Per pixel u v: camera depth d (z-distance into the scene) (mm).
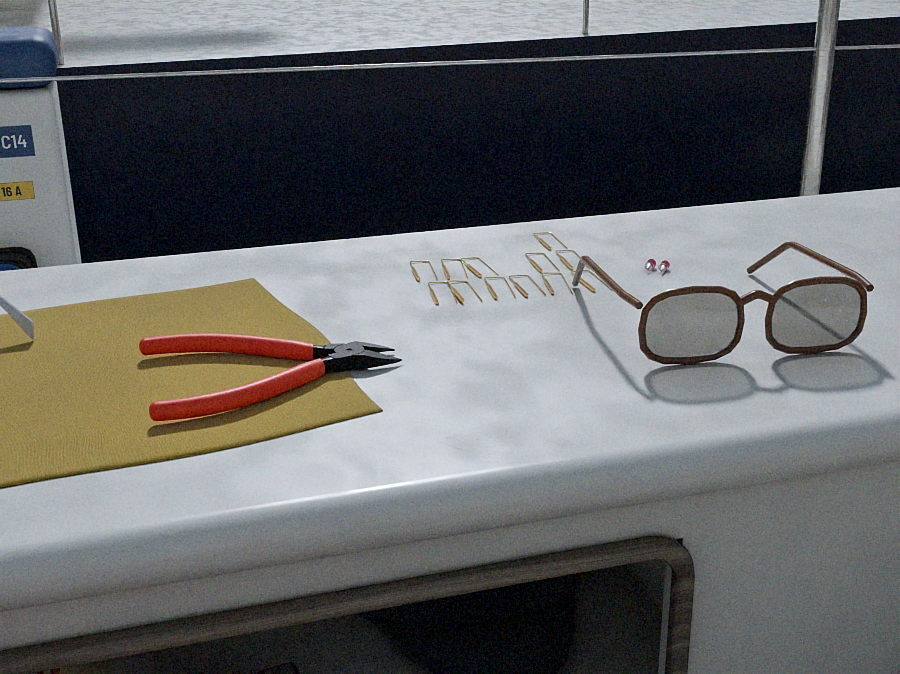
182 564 477
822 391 596
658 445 542
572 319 699
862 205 940
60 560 463
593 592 799
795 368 625
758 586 592
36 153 1817
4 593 458
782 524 582
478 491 511
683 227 885
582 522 545
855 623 623
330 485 507
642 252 825
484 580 530
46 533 471
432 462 526
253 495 499
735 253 821
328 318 705
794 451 553
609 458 532
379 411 577
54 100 1810
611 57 1345
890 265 792
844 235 860
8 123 1790
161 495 500
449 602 735
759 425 559
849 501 590
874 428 566
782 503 577
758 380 610
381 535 501
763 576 591
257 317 705
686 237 860
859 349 649
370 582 521
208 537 479
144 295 745
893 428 568
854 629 624
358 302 731
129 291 756
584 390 600
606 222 900
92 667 702
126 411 580
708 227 884
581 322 694
